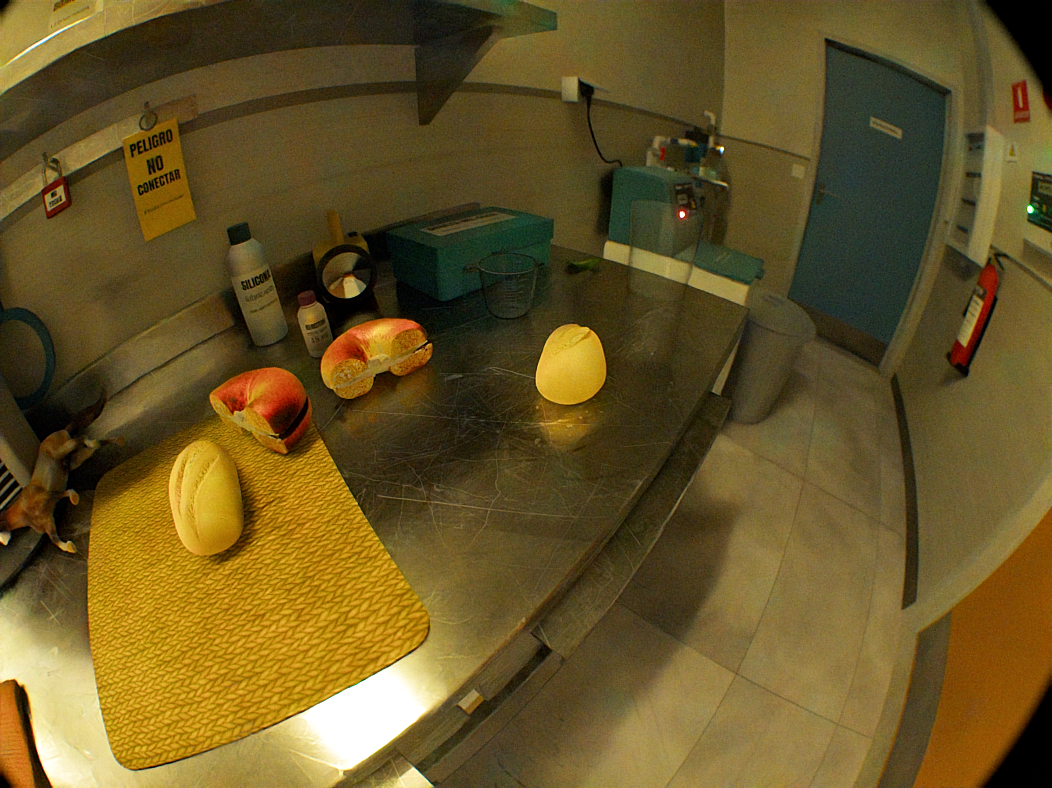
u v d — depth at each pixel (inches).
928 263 48.05
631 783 22.17
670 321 18.13
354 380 13.56
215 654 6.19
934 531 28.41
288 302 21.73
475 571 8.69
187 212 14.36
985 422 22.54
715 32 52.09
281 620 7.25
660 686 30.24
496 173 31.49
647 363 15.26
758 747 21.72
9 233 6.42
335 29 13.01
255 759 4.45
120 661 5.06
